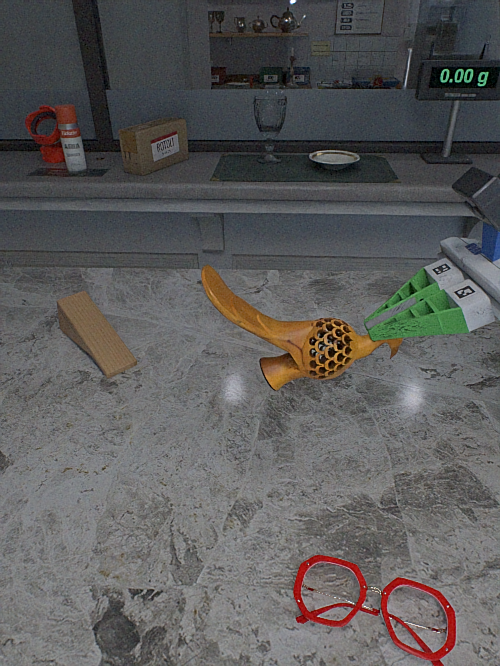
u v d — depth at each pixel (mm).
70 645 433
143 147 1184
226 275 1026
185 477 587
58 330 858
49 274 1039
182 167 1275
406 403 691
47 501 560
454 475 585
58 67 1373
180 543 515
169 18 1288
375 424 657
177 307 919
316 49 3772
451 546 508
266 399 702
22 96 1400
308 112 1373
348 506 550
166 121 1258
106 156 1378
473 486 571
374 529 526
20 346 818
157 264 1542
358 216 1416
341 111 1365
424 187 1124
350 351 433
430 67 1177
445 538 516
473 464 598
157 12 1282
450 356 782
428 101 1335
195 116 1399
